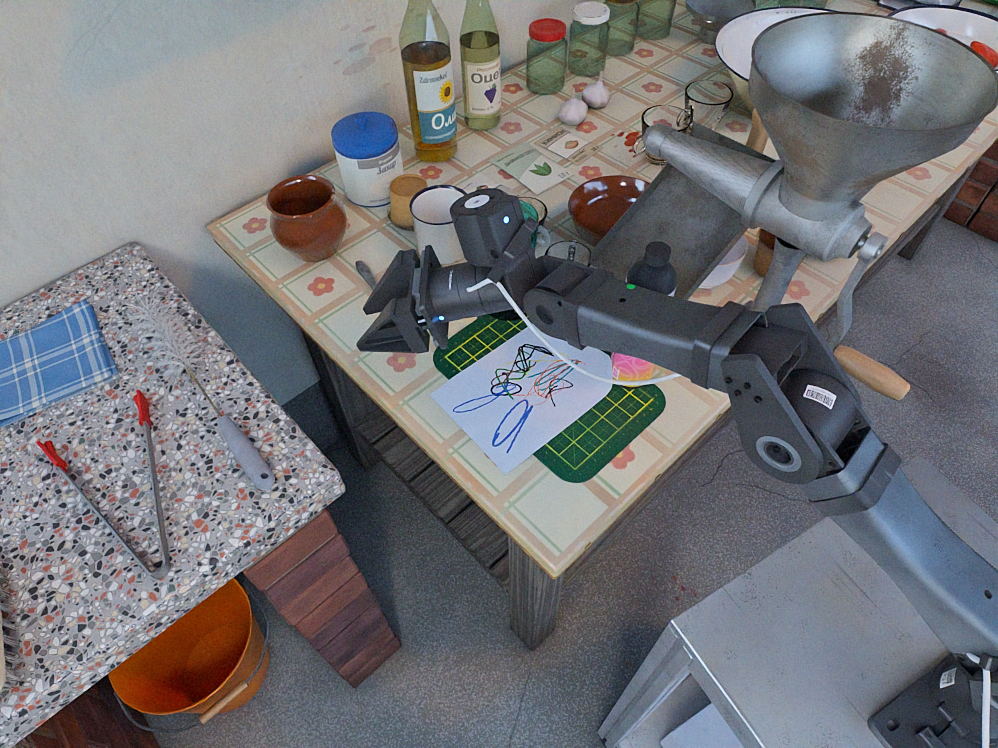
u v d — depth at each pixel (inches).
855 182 23.02
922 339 71.84
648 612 54.83
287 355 54.09
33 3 29.04
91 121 33.58
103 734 42.51
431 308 27.61
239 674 46.01
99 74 32.57
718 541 58.43
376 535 59.93
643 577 56.68
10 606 25.31
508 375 32.30
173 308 35.04
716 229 30.70
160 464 29.08
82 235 36.67
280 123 41.25
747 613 25.89
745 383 19.15
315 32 39.30
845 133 20.42
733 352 20.26
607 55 51.79
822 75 25.72
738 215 30.52
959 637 20.04
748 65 48.05
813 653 24.87
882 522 19.65
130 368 32.57
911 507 20.23
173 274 42.21
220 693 44.96
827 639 25.16
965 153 42.44
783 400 18.80
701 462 63.41
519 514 27.86
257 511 27.50
